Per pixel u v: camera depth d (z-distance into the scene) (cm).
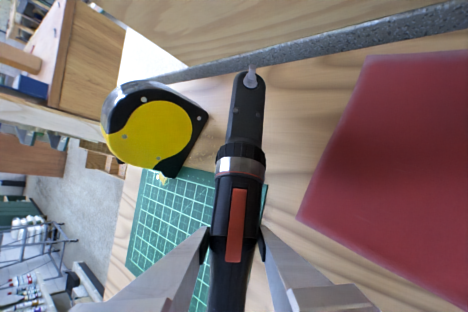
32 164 378.5
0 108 89.2
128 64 47.9
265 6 18.7
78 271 281.3
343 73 19.0
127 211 41.4
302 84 21.4
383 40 19.7
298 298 6.0
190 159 31.0
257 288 22.3
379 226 16.2
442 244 14.0
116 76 120.6
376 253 16.1
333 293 6.4
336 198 18.2
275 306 8.5
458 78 14.3
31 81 97.8
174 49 29.0
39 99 104.2
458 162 13.9
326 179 18.9
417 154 15.2
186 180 30.7
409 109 15.8
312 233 19.4
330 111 19.4
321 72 20.3
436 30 17.5
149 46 42.5
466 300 13.1
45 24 127.4
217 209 12.7
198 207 28.6
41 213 488.1
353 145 17.8
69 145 410.4
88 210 315.2
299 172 20.7
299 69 21.7
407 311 14.8
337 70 19.4
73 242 342.3
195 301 27.2
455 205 13.8
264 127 23.7
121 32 118.7
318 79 20.4
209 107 29.7
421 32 18.0
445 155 14.3
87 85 111.0
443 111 14.6
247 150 13.6
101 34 111.8
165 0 20.4
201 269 27.1
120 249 41.7
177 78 38.6
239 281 11.9
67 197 385.8
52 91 100.7
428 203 14.6
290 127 21.7
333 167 18.6
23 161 369.0
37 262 349.6
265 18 20.1
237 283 11.8
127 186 42.5
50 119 101.9
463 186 13.7
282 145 22.1
